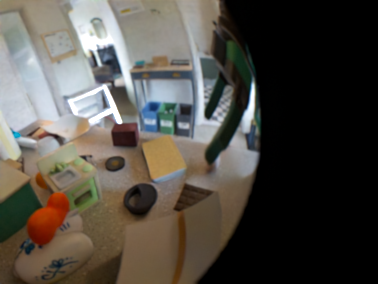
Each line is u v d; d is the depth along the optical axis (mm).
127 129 409
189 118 1162
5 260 243
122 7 1373
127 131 401
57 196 205
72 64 2400
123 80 4084
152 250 93
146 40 1471
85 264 188
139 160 354
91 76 2594
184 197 184
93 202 302
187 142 295
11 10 1833
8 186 311
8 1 1772
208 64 1671
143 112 1692
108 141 489
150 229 120
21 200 309
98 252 200
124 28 1617
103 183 349
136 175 318
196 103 1220
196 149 254
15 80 872
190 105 1287
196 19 1499
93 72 3367
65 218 210
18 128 908
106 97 1577
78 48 2426
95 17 4102
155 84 1683
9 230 296
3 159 619
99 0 1910
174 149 288
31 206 324
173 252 68
